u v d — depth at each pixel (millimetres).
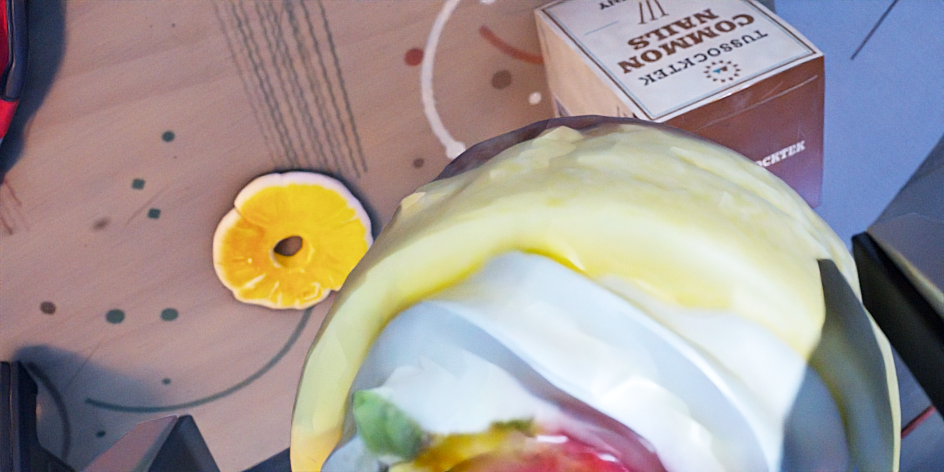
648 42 380
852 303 98
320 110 416
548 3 423
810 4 1448
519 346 85
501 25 422
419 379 93
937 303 75
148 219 417
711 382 83
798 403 87
